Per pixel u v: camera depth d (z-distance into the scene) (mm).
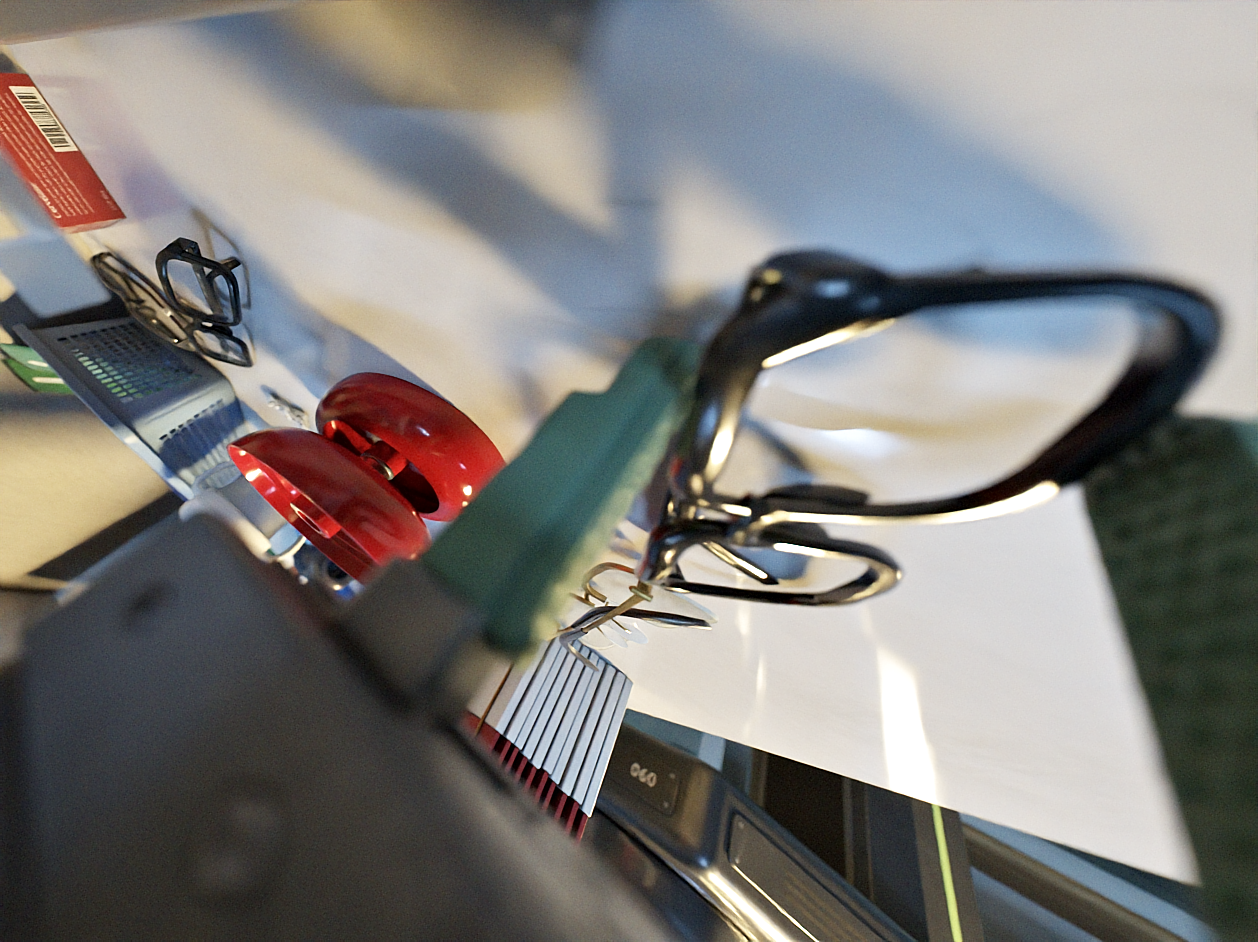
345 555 180
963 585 75
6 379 404
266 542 297
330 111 98
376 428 146
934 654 88
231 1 73
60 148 215
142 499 765
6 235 319
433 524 248
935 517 58
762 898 297
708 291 71
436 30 72
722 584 117
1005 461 60
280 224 143
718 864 302
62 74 176
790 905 298
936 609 82
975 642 81
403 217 105
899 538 77
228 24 100
